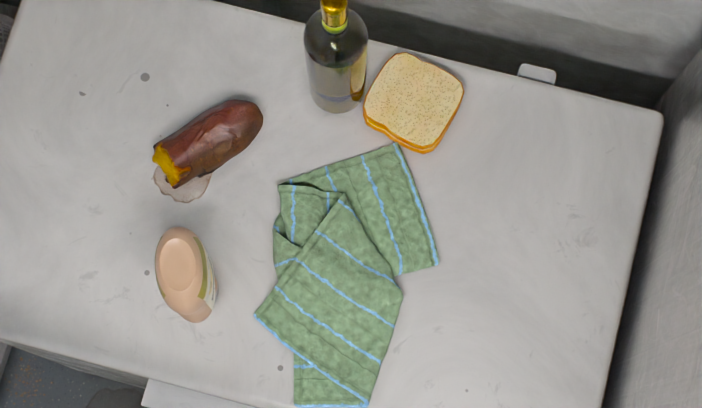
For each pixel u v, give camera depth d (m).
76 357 1.494
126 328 1.492
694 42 1.676
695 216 1.285
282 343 1.479
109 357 1.485
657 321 1.336
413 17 1.859
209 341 1.487
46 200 1.529
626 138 1.538
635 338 1.432
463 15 1.800
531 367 1.475
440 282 1.500
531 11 1.720
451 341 1.484
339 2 1.264
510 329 1.486
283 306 1.482
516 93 1.553
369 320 1.476
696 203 1.297
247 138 1.501
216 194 1.528
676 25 1.638
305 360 1.472
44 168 1.539
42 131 1.550
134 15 1.583
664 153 1.554
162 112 1.553
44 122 1.552
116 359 1.485
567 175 1.528
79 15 1.584
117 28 1.579
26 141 1.547
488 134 1.541
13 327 1.494
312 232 1.483
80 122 1.552
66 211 1.526
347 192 1.518
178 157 1.481
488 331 1.486
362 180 1.522
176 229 1.350
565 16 1.706
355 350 1.474
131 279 1.506
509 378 1.473
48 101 1.558
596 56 1.816
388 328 1.473
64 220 1.523
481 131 1.542
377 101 1.516
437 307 1.493
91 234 1.519
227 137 1.490
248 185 1.531
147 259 1.511
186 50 1.572
